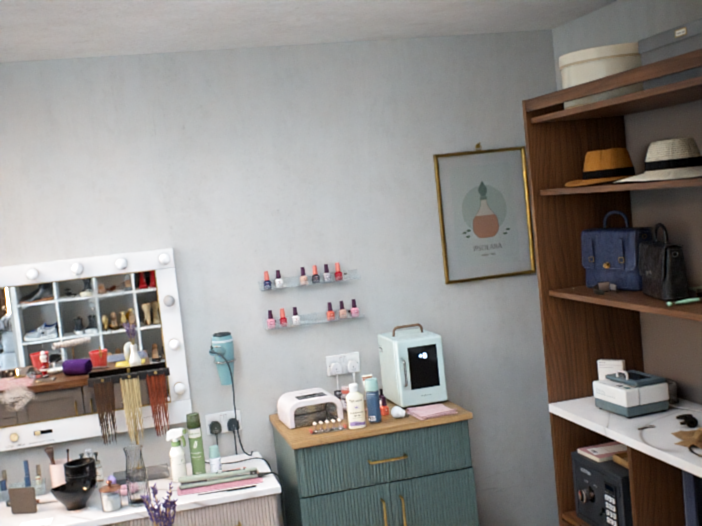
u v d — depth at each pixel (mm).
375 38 3789
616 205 3505
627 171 3216
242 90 3698
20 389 3498
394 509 3407
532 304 4063
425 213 3918
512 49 3984
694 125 3087
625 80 2733
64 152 3537
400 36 3803
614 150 3215
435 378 3632
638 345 3557
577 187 3148
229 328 3729
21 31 2961
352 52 3805
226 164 3695
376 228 3866
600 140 3476
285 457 3528
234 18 3101
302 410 3676
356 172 3833
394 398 3689
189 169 3659
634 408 3144
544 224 3433
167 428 3684
